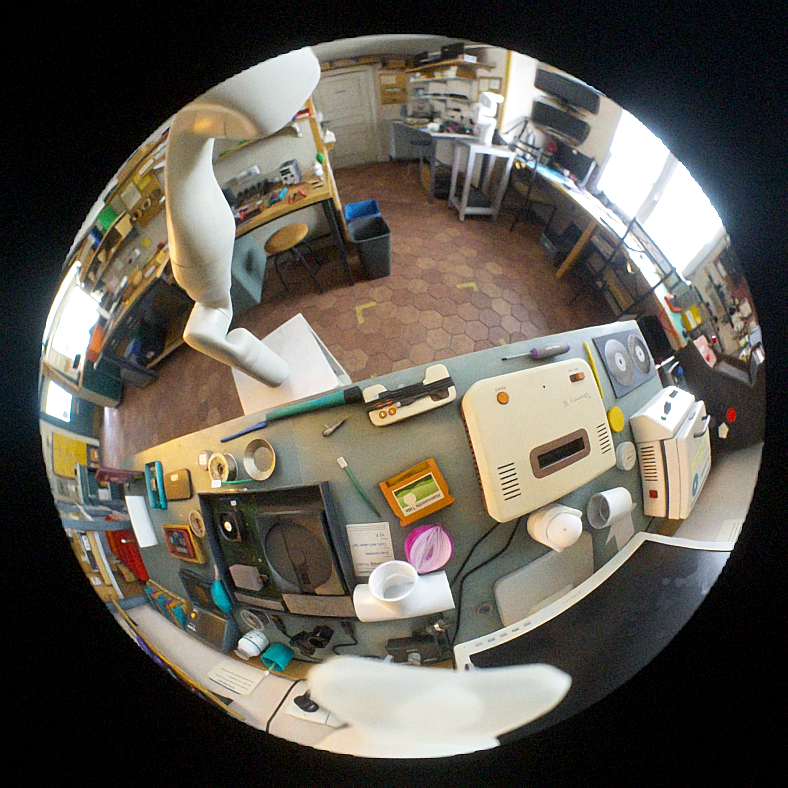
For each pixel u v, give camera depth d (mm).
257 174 753
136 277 613
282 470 341
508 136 892
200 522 288
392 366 1347
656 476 239
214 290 224
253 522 305
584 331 389
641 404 338
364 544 306
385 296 1486
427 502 306
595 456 259
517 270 1535
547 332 1377
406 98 1088
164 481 324
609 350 370
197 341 284
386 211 1804
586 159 642
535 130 724
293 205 749
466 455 338
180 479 326
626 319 1310
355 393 346
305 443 352
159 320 1270
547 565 262
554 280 1512
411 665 200
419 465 329
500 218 1756
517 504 252
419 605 219
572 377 295
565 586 242
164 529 269
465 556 295
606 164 523
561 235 1537
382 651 237
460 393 364
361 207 1344
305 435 355
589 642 74
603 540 271
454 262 1560
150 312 1111
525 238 1664
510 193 1632
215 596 218
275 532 275
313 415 364
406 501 308
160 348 1259
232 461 342
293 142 643
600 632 78
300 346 611
